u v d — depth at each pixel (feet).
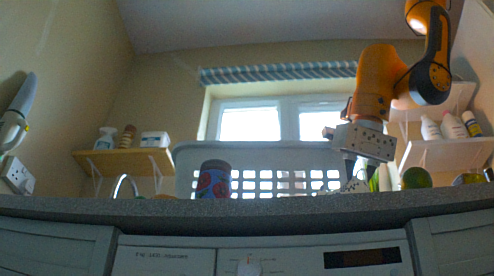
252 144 2.803
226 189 2.336
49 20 3.918
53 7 3.976
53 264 1.999
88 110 5.058
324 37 6.549
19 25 3.287
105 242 2.072
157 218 2.050
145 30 6.478
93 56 5.197
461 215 1.928
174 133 5.291
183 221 2.065
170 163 4.502
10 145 2.768
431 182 2.044
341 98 6.045
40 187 3.762
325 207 1.960
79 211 2.094
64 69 4.373
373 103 2.171
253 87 6.104
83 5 4.778
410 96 2.149
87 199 2.154
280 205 2.002
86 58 4.977
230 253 2.002
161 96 5.923
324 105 6.039
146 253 2.042
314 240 2.010
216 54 6.590
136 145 5.208
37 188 3.698
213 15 6.230
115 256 2.042
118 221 2.125
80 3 4.682
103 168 4.662
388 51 2.224
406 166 4.221
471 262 1.709
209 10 6.144
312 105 6.053
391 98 2.239
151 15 6.209
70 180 4.470
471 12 4.283
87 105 5.029
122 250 2.065
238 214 1.990
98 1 5.252
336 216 1.965
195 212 2.025
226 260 1.974
